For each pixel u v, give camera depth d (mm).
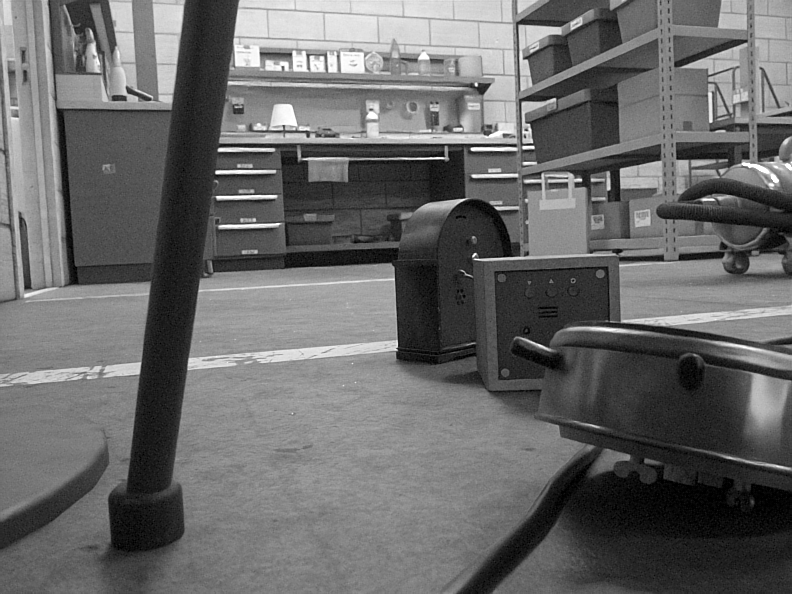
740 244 1583
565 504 267
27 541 254
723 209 1429
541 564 218
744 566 210
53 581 221
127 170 3448
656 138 2813
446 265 620
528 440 356
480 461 325
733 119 3034
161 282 221
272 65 5170
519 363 474
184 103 206
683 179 6585
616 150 3060
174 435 243
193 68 203
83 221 3397
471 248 644
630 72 3375
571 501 269
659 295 1200
